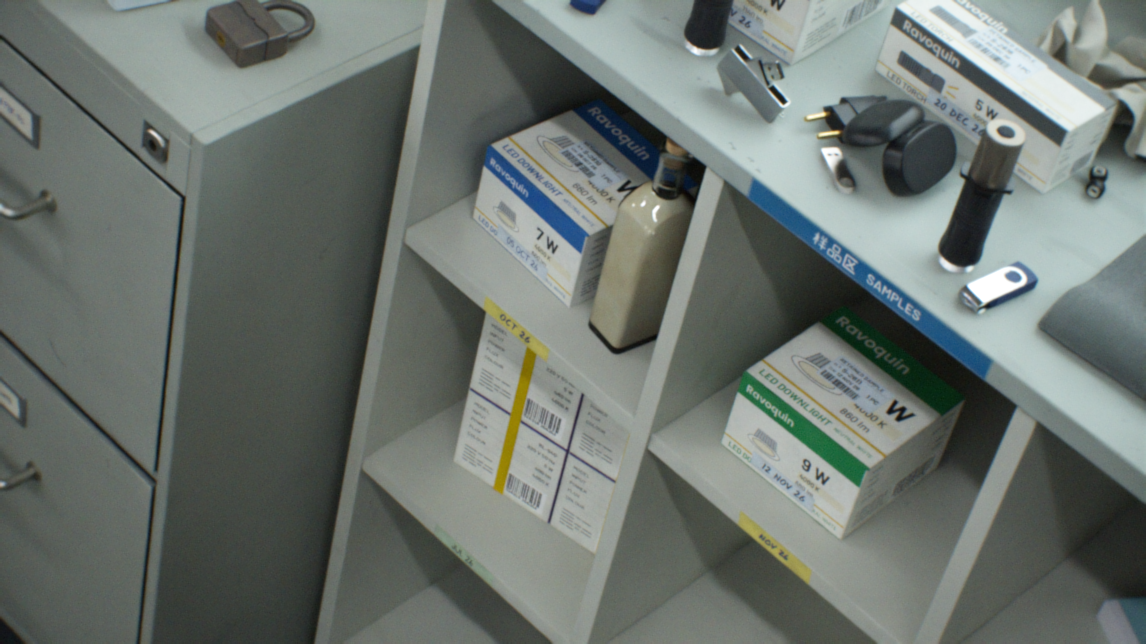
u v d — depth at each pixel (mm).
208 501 2048
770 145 1648
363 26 1871
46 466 2120
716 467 1809
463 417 2083
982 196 1540
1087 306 1562
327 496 2195
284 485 2126
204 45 1822
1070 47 1713
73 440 2065
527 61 1913
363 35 1863
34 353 2051
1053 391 1528
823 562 1762
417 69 1836
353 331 2054
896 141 1618
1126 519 1846
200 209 1790
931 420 1774
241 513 2101
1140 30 1819
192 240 1810
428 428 2144
